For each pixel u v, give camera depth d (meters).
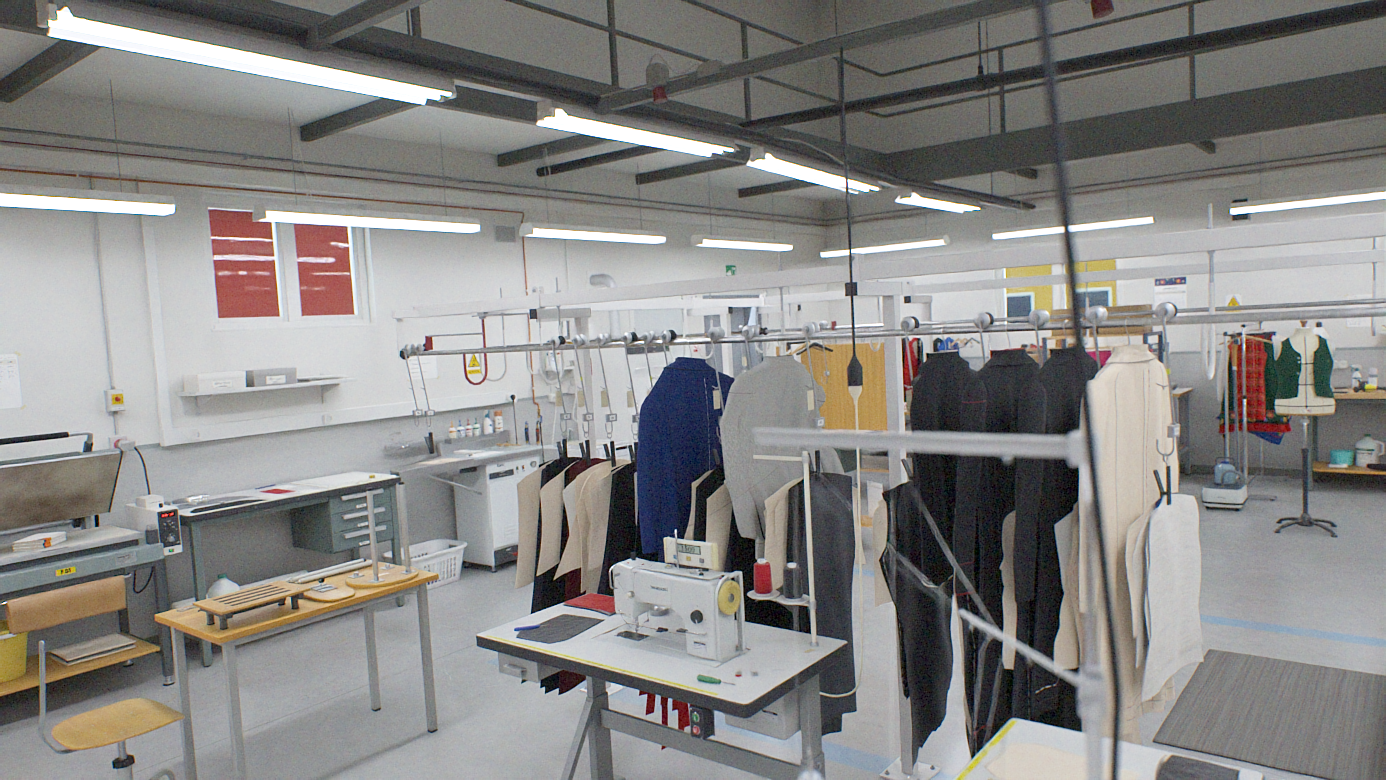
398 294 7.019
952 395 2.965
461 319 7.479
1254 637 4.895
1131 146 8.762
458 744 4.134
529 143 7.391
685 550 2.944
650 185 9.306
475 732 4.250
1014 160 9.451
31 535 5.170
